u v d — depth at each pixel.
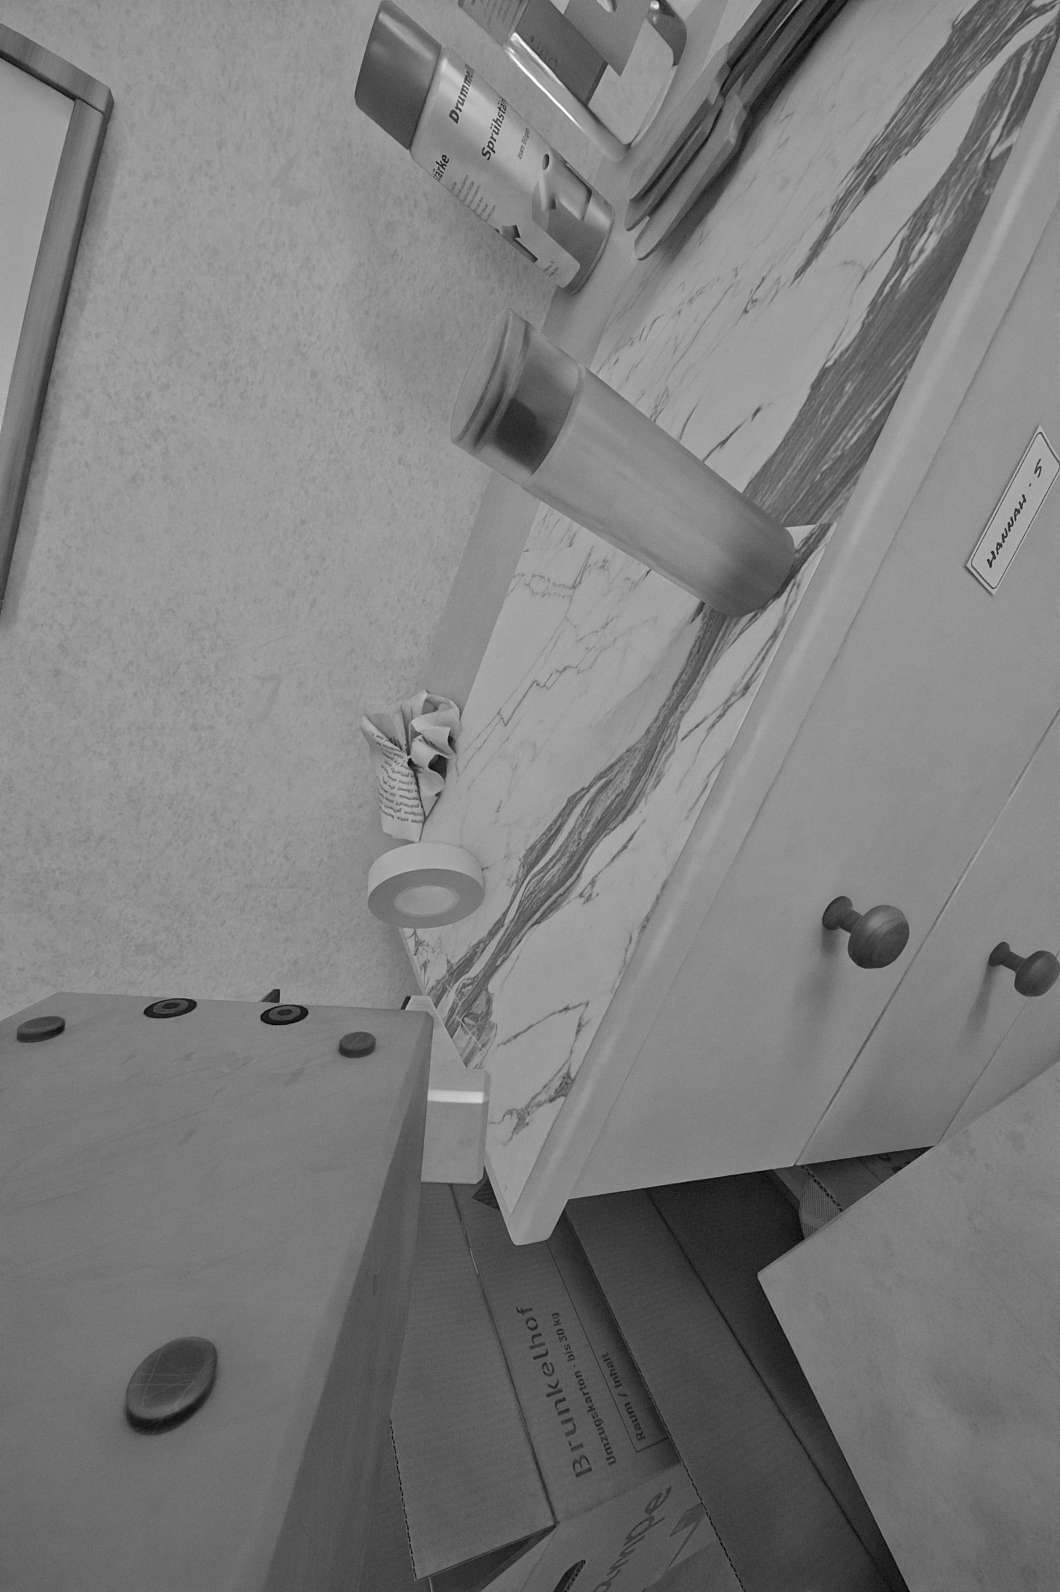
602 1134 0.278
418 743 0.465
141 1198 0.062
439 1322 0.679
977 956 0.388
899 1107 0.423
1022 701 0.300
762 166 0.297
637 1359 0.702
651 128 0.442
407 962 0.771
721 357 0.287
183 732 0.564
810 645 0.206
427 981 0.406
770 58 0.287
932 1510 0.226
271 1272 0.054
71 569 0.487
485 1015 0.327
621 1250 0.832
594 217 0.450
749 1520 0.590
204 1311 0.050
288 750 0.611
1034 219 0.182
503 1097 0.292
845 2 0.270
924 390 0.189
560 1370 0.689
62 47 0.383
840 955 0.313
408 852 0.330
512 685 0.407
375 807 0.647
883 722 0.258
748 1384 0.716
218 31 0.412
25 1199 0.060
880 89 0.236
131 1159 0.067
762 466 0.243
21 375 0.424
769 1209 1.020
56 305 0.419
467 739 0.455
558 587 0.382
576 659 0.338
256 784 0.609
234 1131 0.073
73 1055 0.088
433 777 0.478
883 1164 0.704
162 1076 0.084
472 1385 0.635
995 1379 0.221
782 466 0.233
